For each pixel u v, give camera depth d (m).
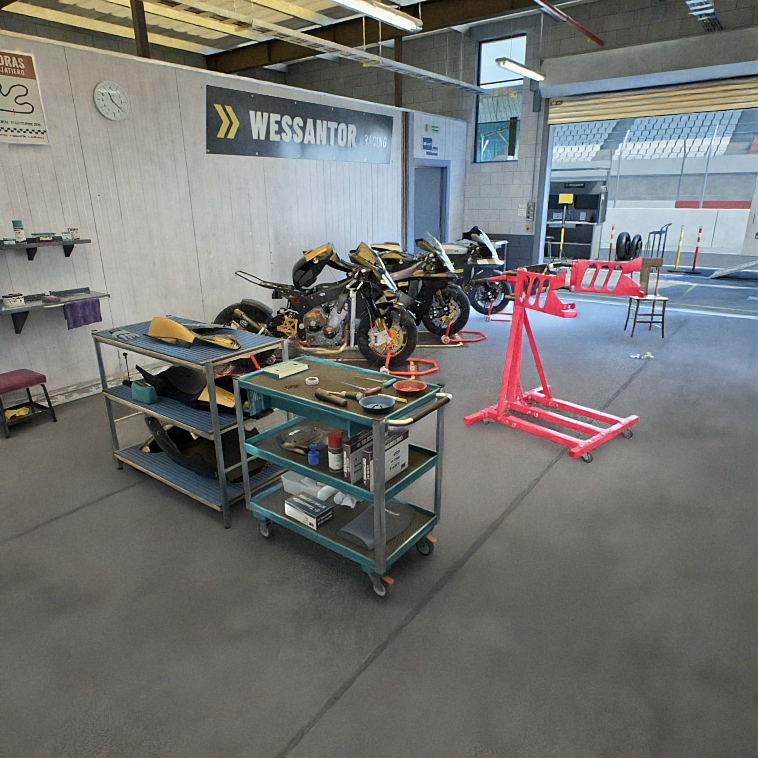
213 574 2.550
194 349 2.834
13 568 2.607
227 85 5.397
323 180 6.709
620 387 4.900
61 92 4.245
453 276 6.132
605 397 4.668
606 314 7.774
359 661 2.068
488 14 6.545
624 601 2.354
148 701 1.914
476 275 7.155
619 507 3.050
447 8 6.891
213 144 5.388
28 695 1.943
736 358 5.697
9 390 3.972
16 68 3.978
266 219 6.110
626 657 2.072
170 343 2.954
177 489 3.119
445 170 8.941
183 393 3.030
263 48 8.860
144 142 4.842
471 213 9.526
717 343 6.256
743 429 4.019
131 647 2.144
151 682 1.989
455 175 9.169
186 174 5.226
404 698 1.915
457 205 9.413
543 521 2.929
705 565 2.573
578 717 1.839
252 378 2.595
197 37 9.084
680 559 2.617
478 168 9.228
